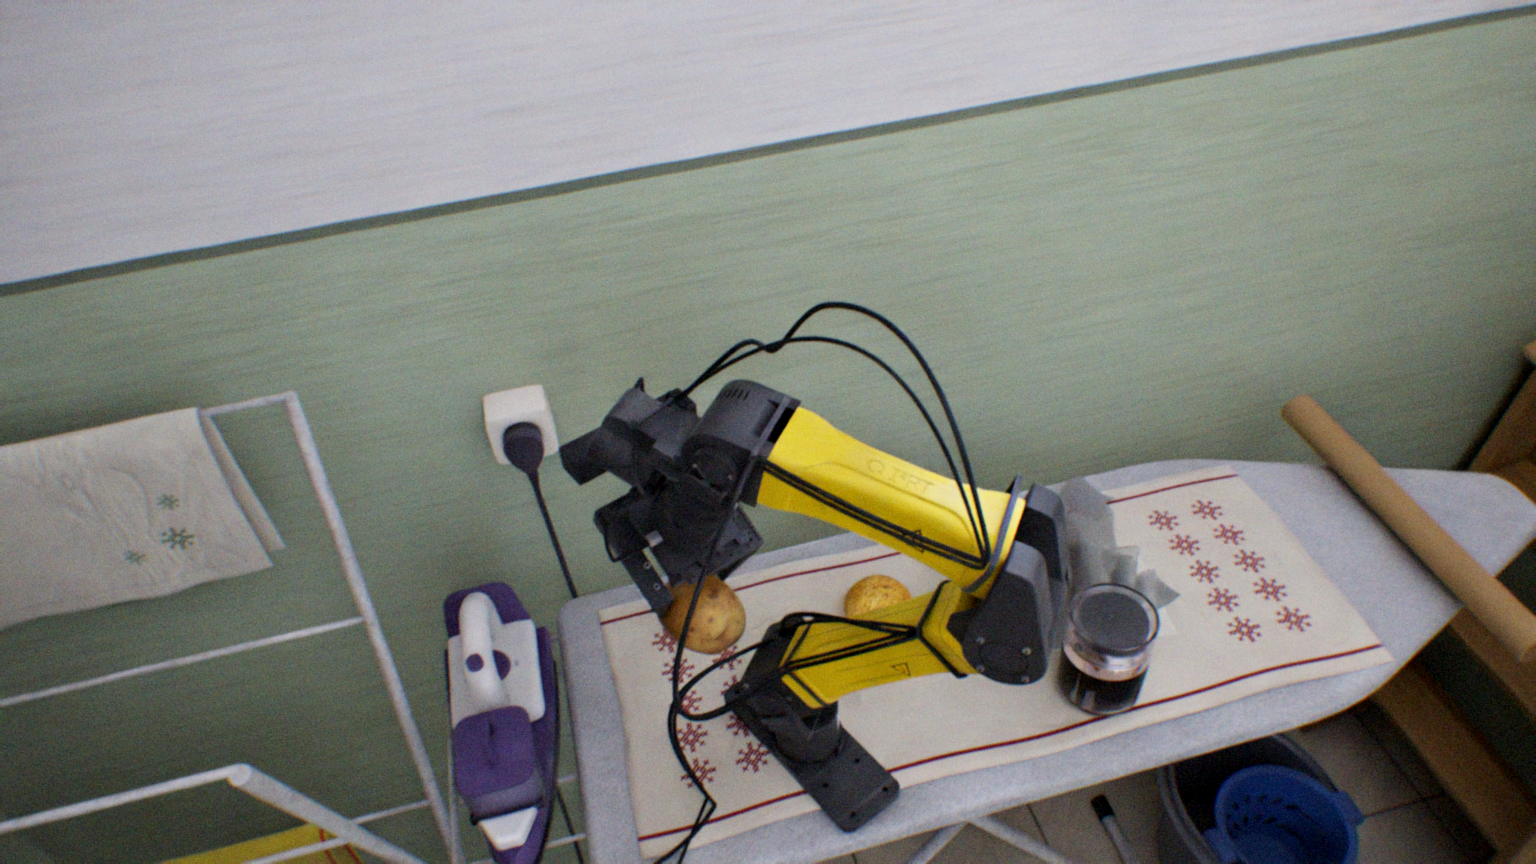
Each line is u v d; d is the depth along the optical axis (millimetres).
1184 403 1380
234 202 903
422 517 1183
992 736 1051
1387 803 1896
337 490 1129
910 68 978
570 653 1162
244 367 1007
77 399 986
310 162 897
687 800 1022
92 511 951
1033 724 1058
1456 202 1266
